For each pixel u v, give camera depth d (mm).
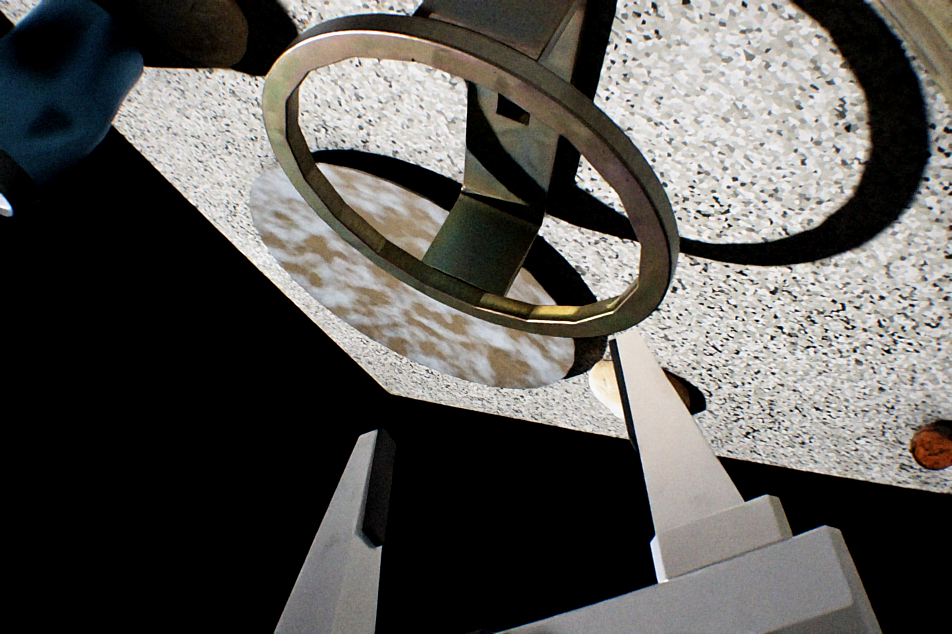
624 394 163
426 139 371
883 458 424
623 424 544
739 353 404
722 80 265
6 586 4005
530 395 574
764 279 345
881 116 245
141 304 2978
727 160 296
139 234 3067
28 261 4399
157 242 3046
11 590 3956
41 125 357
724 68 260
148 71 429
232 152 466
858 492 2132
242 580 2510
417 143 377
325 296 558
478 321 495
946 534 1931
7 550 4218
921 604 1865
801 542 100
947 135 237
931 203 264
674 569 117
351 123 387
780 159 282
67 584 3482
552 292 438
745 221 319
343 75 357
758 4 233
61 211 3300
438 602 2068
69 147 371
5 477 4549
